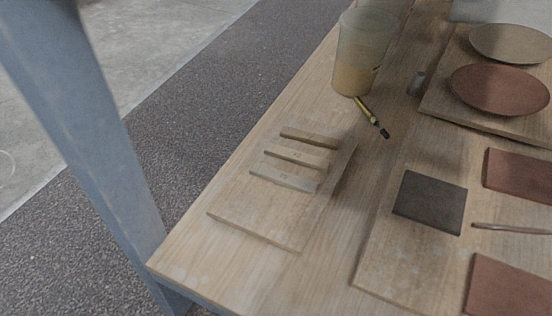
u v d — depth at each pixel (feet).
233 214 1.739
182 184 3.274
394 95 2.448
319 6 5.488
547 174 1.840
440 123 2.262
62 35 0.844
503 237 1.642
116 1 5.656
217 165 3.417
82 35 0.891
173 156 3.500
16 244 2.893
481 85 2.324
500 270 1.509
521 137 2.071
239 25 5.143
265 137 2.079
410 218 1.695
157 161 3.460
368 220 1.805
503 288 1.459
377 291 1.486
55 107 0.901
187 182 3.288
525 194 1.761
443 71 2.479
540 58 2.456
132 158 1.269
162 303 2.196
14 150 3.574
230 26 5.127
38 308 2.558
